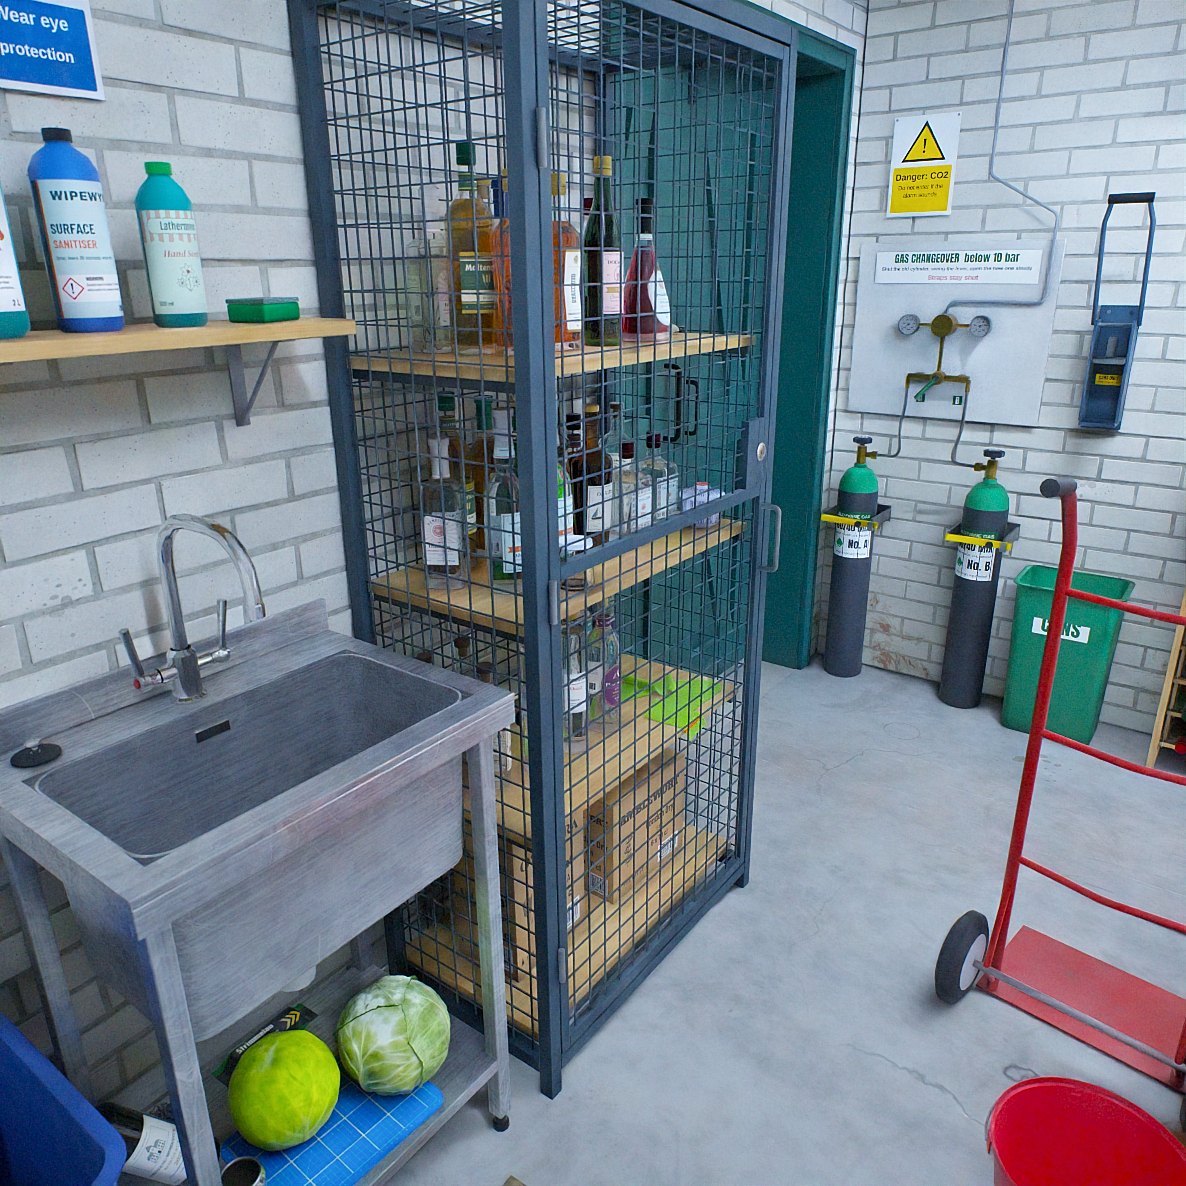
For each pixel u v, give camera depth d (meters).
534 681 1.445
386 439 1.653
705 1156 1.620
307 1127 1.397
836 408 3.370
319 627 1.620
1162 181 2.612
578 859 1.964
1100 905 2.237
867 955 2.085
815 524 3.369
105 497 1.292
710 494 1.946
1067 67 2.672
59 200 1.074
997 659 3.270
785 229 1.807
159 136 1.259
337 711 1.556
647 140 2.480
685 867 2.203
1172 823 2.558
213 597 1.462
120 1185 1.396
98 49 1.175
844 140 2.939
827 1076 1.777
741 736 2.136
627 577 1.679
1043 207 2.775
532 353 1.275
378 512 1.703
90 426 1.259
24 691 1.256
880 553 3.422
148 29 1.220
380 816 1.280
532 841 1.556
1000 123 2.809
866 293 3.172
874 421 3.297
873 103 3.010
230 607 1.495
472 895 1.860
